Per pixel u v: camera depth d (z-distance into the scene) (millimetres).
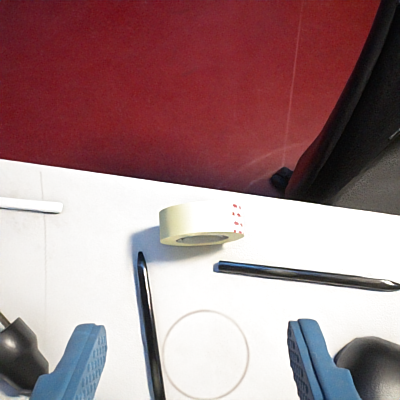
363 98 393
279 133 1328
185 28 1402
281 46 1385
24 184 371
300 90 1355
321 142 438
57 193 369
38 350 332
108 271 356
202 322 347
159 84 1365
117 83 1368
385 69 368
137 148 1326
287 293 350
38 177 372
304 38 1389
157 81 1368
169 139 1330
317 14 1405
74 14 1418
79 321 349
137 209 366
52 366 342
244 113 1343
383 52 363
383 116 400
